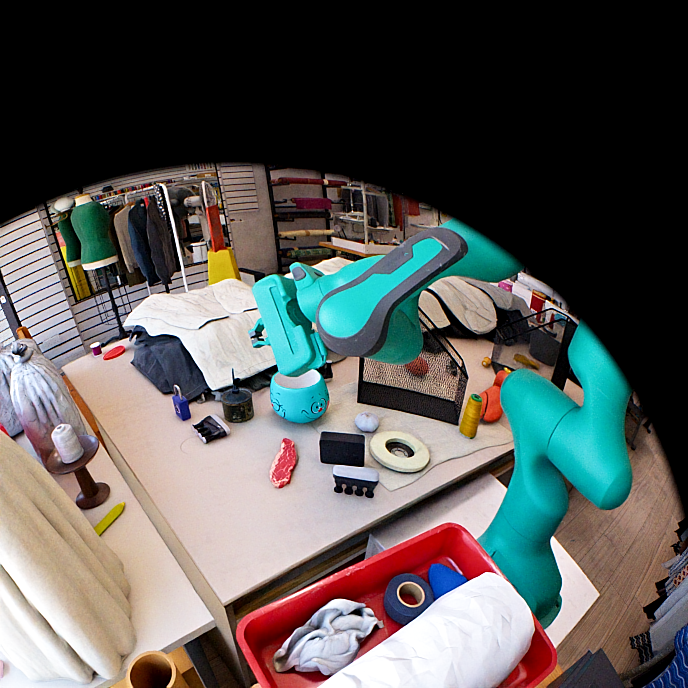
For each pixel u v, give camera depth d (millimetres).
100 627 608
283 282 507
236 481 782
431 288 971
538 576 581
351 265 402
